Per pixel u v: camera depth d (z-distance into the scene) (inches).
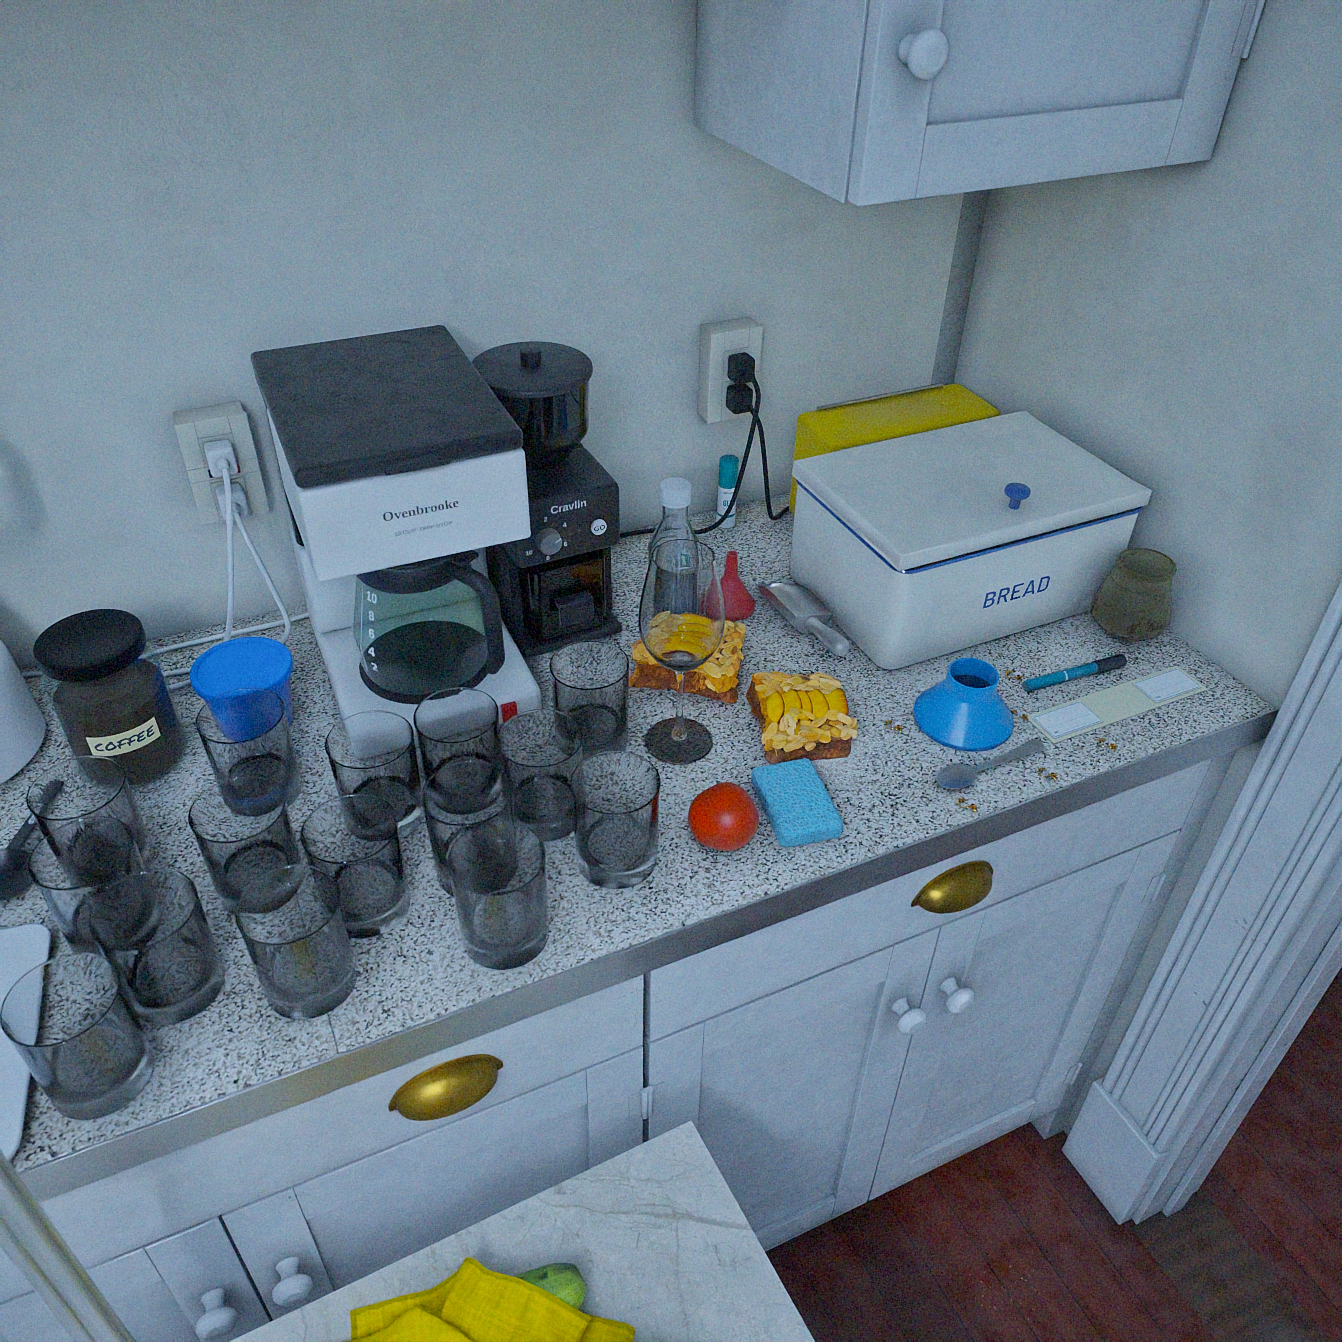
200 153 39.94
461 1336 33.07
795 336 55.42
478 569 48.96
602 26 43.24
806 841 40.67
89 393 42.99
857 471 50.24
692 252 50.40
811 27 37.73
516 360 44.97
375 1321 35.17
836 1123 55.45
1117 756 44.90
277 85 39.74
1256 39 40.83
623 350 51.78
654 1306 35.69
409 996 35.60
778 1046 48.13
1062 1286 63.20
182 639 49.94
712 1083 47.52
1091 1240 65.22
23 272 39.73
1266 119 41.26
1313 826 46.46
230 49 38.52
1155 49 39.89
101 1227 35.13
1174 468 49.24
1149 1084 60.69
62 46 36.52
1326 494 42.89
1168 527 50.39
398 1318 34.04
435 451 37.12
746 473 59.13
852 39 35.90
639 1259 36.82
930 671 48.99
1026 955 53.57
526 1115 42.05
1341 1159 69.31
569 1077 41.82
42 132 37.62
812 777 42.44
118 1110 32.43
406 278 45.61
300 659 48.95
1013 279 55.37
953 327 59.40
